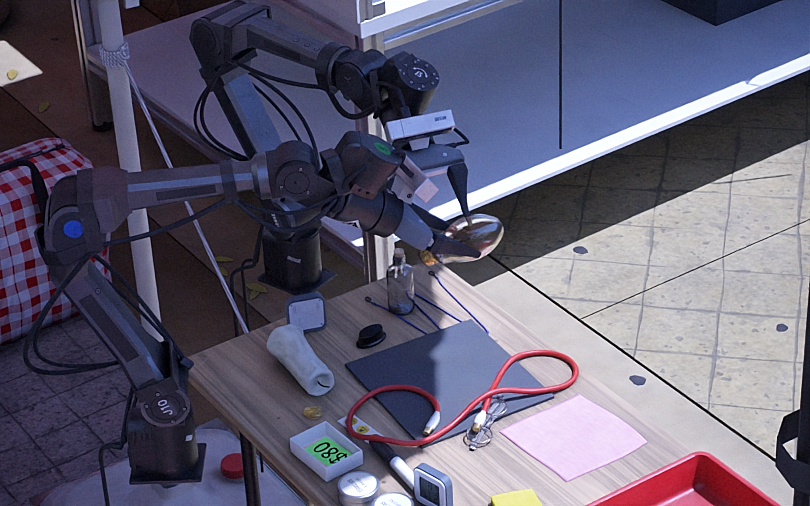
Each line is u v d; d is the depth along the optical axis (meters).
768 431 3.736
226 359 2.793
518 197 4.513
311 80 4.544
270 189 2.370
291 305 2.811
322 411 2.678
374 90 2.614
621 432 2.607
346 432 2.636
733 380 3.877
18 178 4.001
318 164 2.908
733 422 3.763
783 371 3.896
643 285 4.178
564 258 4.283
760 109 4.816
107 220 2.344
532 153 4.205
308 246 2.898
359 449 2.567
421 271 2.966
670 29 4.681
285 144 2.389
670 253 4.281
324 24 3.729
